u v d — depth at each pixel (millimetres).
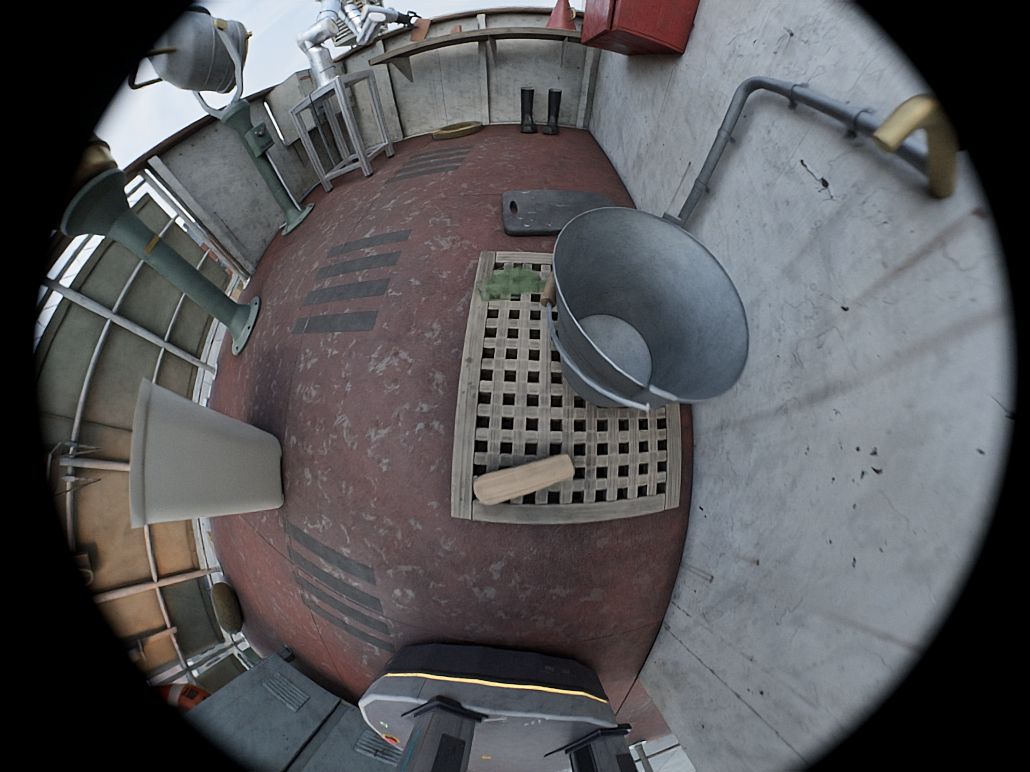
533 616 332
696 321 347
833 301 101
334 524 377
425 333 548
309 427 456
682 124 299
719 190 298
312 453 434
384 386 503
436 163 873
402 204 737
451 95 852
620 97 543
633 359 481
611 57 380
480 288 540
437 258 627
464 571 374
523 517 388
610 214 296
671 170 454
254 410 447
